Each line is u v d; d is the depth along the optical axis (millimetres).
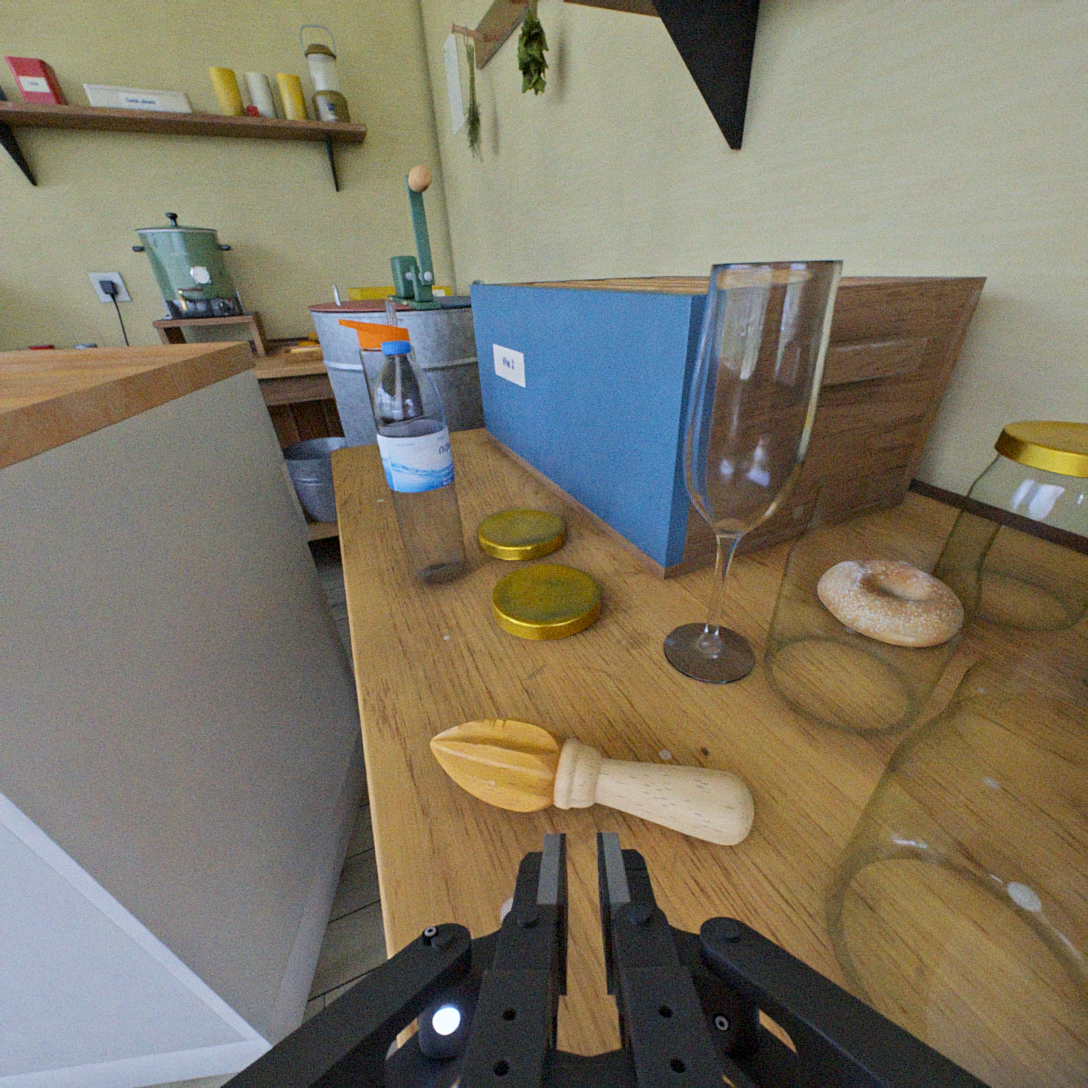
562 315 431
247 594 731
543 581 376
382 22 1602
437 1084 95
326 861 919
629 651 323
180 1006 603
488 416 702
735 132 620
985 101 407
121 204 1560
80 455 470
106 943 508
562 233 1113
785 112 567
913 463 473
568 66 937
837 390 378
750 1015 98
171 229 1438
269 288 1807
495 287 554
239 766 678
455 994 100
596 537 460
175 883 545
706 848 213
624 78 802
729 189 664
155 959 536
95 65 1412
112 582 494
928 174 455
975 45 405
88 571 468
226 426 712
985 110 409
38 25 1342
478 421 1107
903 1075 74
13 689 392
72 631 447
